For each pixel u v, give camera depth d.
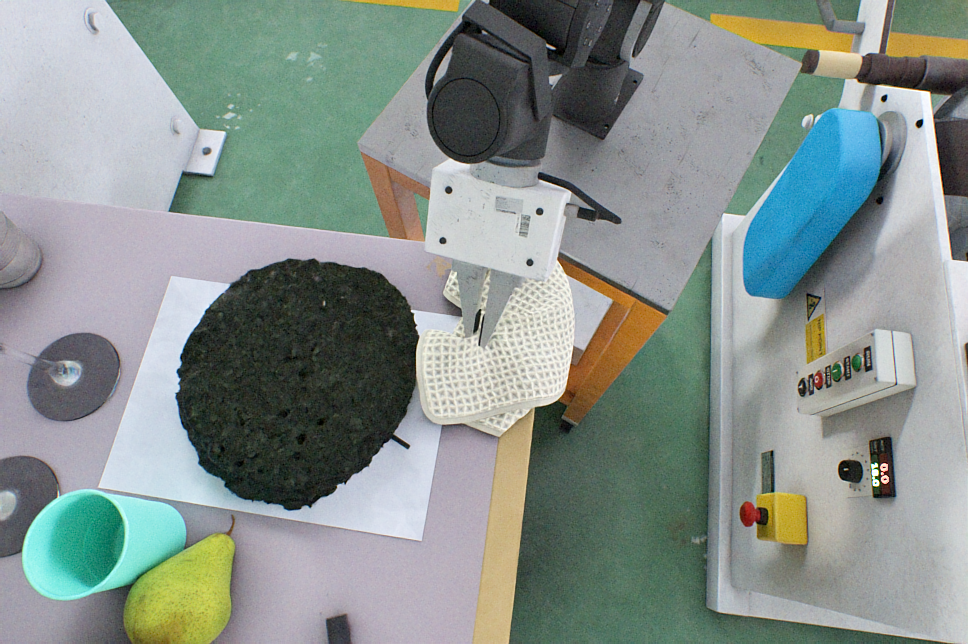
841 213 0.825
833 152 0.800
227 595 0.469
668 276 0.595
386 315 0.557
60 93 1.086
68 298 0.591
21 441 0.544
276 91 1.600
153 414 0.552
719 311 1.335
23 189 1.032
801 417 0.949
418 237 0.862
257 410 0.528
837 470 0.827
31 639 0.491
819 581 0.836
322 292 0.564
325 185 1.505
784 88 0.671
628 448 1.293
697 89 0.670
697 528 1.239
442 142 0.394
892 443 0.717
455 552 0.514
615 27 0.525
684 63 0.682
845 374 0.757
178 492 0.529
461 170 0.479
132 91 1.276
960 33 1.668
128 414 0.552
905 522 0.676
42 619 0.496
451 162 0.495
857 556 0.757
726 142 0.647
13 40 0.979
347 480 0.526
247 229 0.616
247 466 0.512
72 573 0.455
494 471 0.536
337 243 0.610
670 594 1.197
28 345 0.575
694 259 0.601
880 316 0.773
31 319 0.583
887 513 0.710
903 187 0.758
